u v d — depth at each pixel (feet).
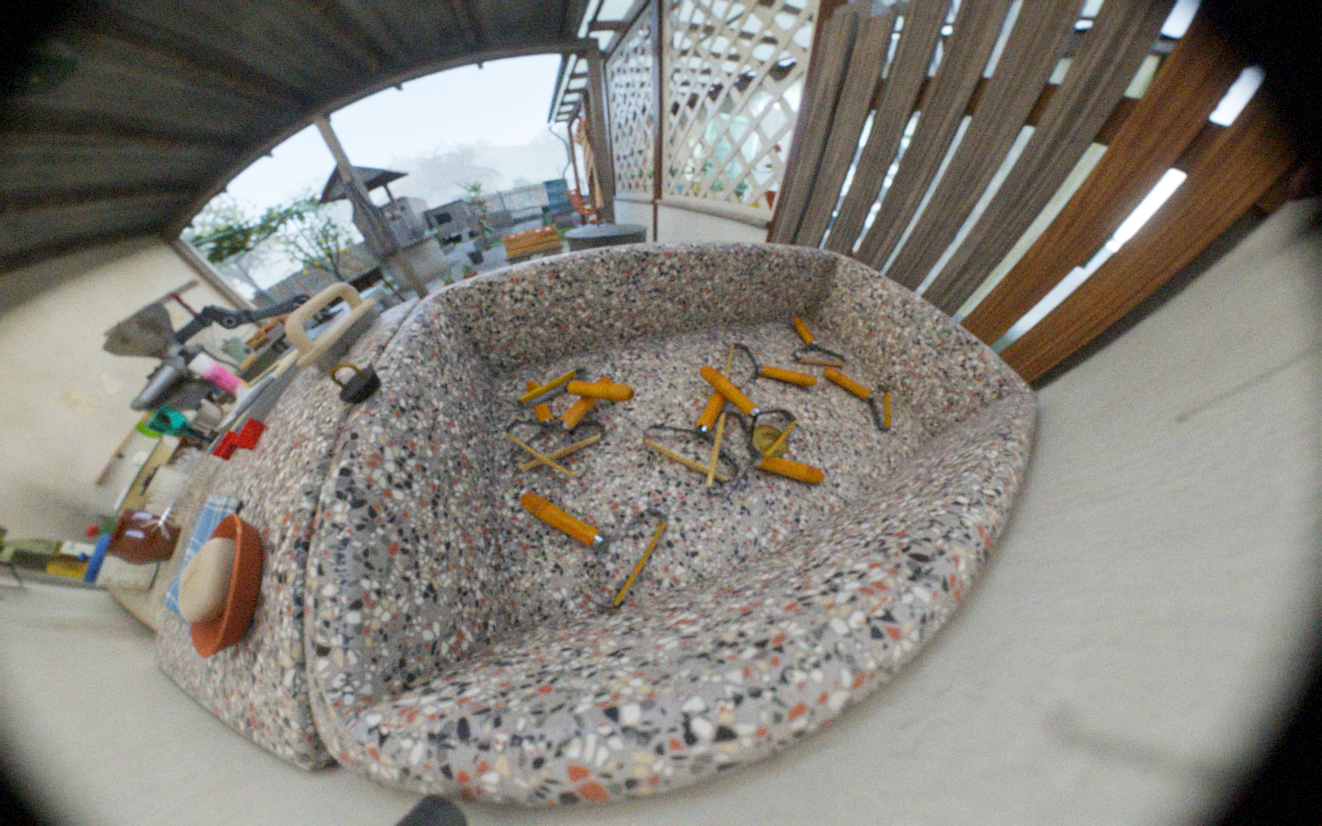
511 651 0.396
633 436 1.088
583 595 0.707
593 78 2.153
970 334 0.610
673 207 4.200
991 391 0.559
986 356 0.550
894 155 0.566
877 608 0.188
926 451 0.785
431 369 0.716
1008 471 0.225
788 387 1.227
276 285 5.807
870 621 0.177
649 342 1.491
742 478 0.856
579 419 1.057
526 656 0.363
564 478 0.982
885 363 1.177
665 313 1.362
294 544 0.222
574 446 1.014
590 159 4.232
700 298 1.318
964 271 0.646
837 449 0.980
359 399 0.428
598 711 0.164
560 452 0.996
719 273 1.176
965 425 0.652
